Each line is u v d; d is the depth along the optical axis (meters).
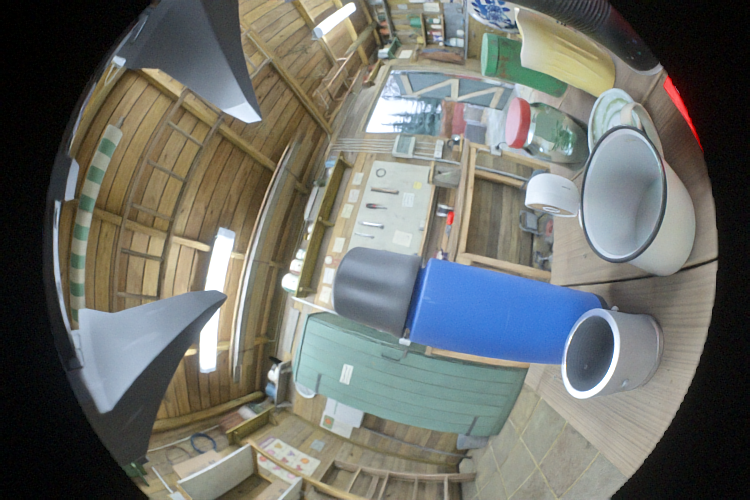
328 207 2.116
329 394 1.423
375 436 1.607
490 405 1.141
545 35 0.071
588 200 0.099
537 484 0.331
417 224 1.921
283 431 1.471
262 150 1.608
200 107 0.826
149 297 0.724
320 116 2.080
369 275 0.157
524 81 0.202
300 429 1.605
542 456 0.480
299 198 2.288
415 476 1.035
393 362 1.379
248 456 0.761
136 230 0.642
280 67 1.297
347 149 2.303
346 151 2.300
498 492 0.532
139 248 0.719
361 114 2.387
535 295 0.128
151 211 0.695
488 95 2.656
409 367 1.348
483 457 1.035
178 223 1.015
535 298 0.126
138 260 0.716
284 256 2.209
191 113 0.829
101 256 0.404
